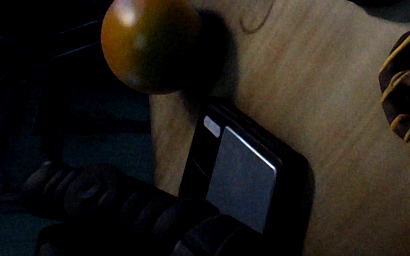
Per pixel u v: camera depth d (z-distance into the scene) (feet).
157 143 1.206
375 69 0.578
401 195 0.491
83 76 5.951
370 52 0.594
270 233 0.612
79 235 0.354
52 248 0.328
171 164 1.081
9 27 9.054
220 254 0.270
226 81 0.945
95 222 0.321
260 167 0.653
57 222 4.924
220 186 0.740
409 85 0.493
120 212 0.317
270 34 0.838
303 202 0.628
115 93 6.906
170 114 1.181
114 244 0.317
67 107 6.214
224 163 0.750
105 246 0.393
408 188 0.486
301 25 0.756
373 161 0.538
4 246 4.467
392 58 0.525
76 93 6.495
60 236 0.349
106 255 0.410
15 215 4.750
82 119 6.173
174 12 0.952
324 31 0.695
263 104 0.792
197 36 0.966
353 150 0.572
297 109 0.700
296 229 0.625
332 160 0.600
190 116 1.061
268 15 0.866
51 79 5.736
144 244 0.303
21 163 5.215
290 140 0.694
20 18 7.641
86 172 0.349
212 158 0.807
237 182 0.697
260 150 0.678
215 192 0.749
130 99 6.975
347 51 0.635
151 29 0.909
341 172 0.580
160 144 1.184
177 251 0.281
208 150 0.830
